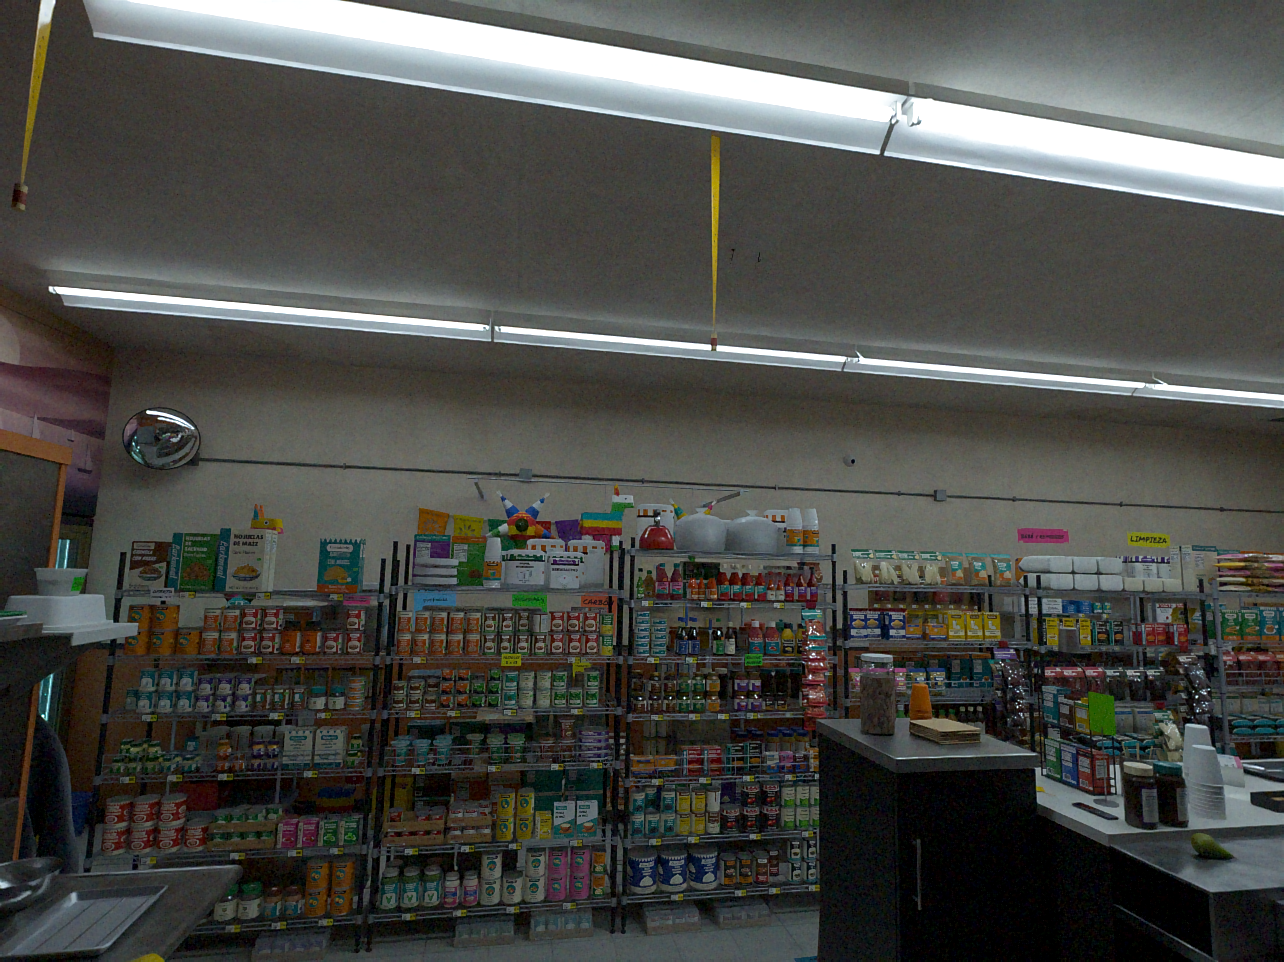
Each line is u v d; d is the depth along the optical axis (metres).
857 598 5.984
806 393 5.897
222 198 2.969
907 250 3.295
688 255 3.399
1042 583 4.111
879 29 1.975
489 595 5.391
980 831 2.118
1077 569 4.102
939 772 2.115
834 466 6.086
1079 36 1.983
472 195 2.899
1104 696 2.277
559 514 5.570
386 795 4.747
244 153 2.640
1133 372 5.035
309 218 3.123
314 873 3.217
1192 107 2.266
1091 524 6.529
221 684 3.234
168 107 2.384
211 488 5.097
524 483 5.544
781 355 4.553
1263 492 6.964
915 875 2.062
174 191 2.922
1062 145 2.306
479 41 1.942
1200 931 1.804
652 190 2.830
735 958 3.232
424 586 3.575
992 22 1.941
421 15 1.901
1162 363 4.884
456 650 3.455
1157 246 3.201
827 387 5.696
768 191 2.818
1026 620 4.042
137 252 3.505
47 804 2.111
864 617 3.885
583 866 3.453
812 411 6.106
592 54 2.030
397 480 5.358
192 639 3.241
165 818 3.127
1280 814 2.186
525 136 2.498
